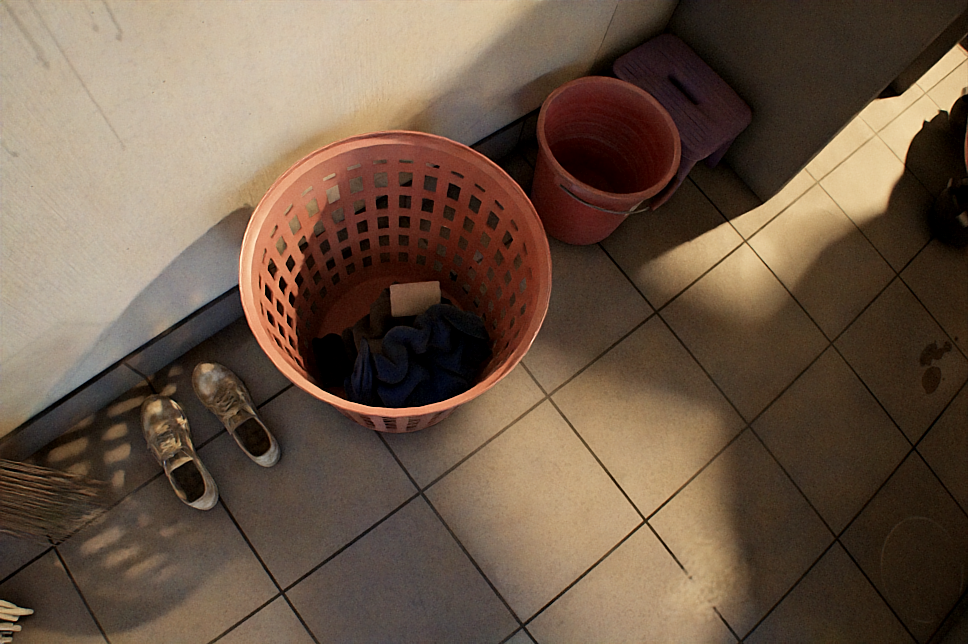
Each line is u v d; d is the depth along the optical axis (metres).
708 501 1.192
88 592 1.005
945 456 1.285
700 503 1.189
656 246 1.362
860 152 1.540
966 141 1.364
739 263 1.376
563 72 1.245
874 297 1.396
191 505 1.021
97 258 0.792
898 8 0.922
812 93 1.155
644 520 1.166
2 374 0.840
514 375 1.230
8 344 0.799
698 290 1.340
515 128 1.305
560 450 1.192
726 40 1.252
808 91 1.160
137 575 1.026
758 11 1.146
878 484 1.244
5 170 0.581
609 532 1.152
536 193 1.272
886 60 0.991
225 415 1.069
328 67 0.794
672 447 1.219
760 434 1.250
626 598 1.115
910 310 1.398
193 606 1.023
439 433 1.176
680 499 1.187
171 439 1.054
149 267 0.889
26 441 1.017
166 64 0.617
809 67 1.127
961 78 1.706
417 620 1.063
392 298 1.087
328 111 0.873
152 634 0.998
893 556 1.196
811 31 1.078
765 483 1.217
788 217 1.436
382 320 1.161
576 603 1.103
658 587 1.128
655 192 1.103
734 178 1.452
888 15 0.943
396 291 1.093
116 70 0.581
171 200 0.803
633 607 1.111
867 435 1.278
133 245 0.823
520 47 1.058
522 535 1.132
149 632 0.998
